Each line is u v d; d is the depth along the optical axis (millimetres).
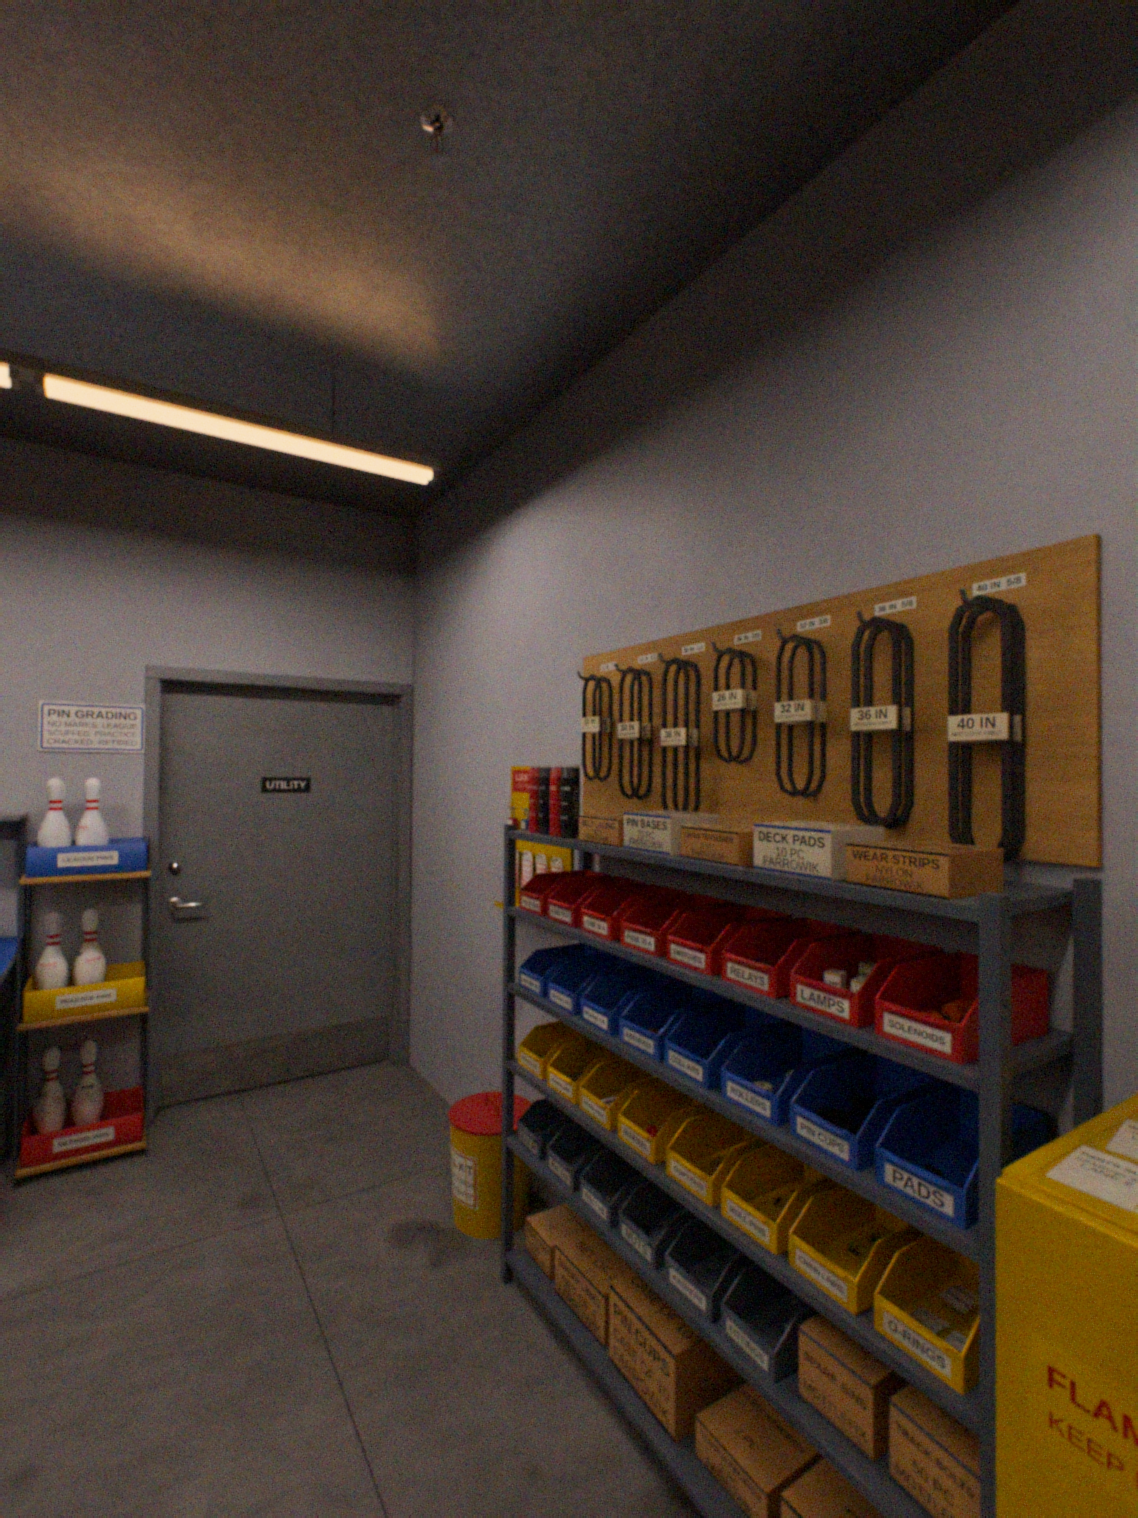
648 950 1659
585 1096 1854
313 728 3711
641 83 1422
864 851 1176
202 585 3356
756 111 1481
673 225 1791
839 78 1409
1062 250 1203
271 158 1602
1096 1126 979
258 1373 1875
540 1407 1780
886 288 1483
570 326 2200
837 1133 1200
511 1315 2080
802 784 1626
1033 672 1215
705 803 1896
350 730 3813
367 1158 2916
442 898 3500
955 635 1261
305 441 2384
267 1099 3432
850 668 1522
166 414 2171
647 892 2019
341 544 3703
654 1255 1624
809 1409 1271
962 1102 1277
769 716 1712
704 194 1694
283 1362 1910
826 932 1529
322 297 2073
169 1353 1937
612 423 2319
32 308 2131
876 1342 1124
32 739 3008
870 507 1508
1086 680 1148
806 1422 1245
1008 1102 979
